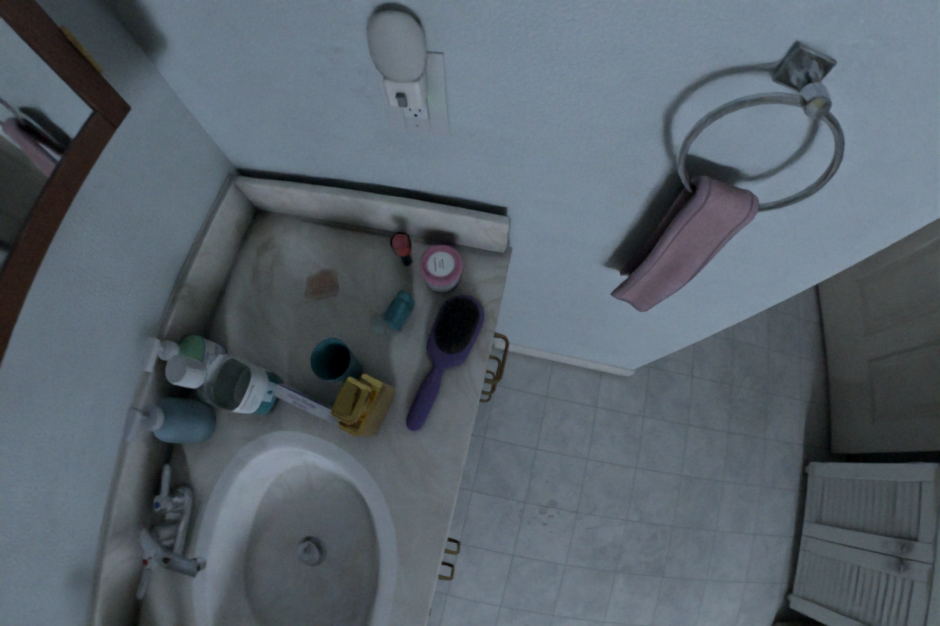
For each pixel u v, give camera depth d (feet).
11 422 0.951
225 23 1.063
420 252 2.162
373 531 1.993
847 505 3.208
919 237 3.100
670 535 4.054
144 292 1.589
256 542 1.995
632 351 3.718
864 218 1.161
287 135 1.680
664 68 0.957
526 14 0.919
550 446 4.435
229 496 1.784
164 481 1.579
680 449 4.369
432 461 1.825
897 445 3.128
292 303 2.083
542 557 4.042
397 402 1.914
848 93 0.767
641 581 3.900
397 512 1.751
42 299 1.051
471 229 1.968
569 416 4.537
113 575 1.401
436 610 3.868
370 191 2.049
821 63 0.718
